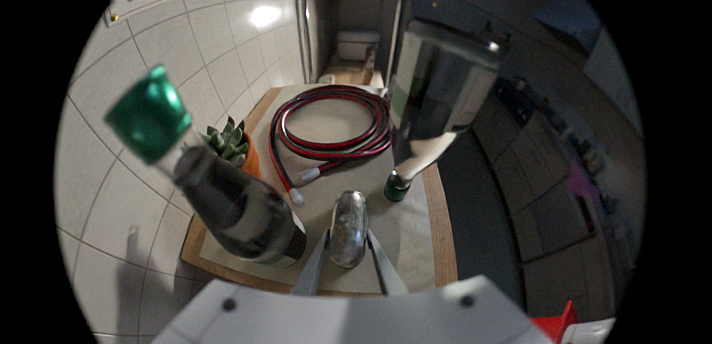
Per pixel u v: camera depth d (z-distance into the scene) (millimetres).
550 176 704
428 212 213
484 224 1170
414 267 174
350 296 157
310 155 231
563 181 581
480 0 877
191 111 176
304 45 597
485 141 1532
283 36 403
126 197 81
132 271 73
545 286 565
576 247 400
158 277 112
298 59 571
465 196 1322
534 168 869
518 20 841
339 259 152
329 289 160
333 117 316
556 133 637
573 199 474
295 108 318
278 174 227
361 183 235
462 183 1399
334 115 320
